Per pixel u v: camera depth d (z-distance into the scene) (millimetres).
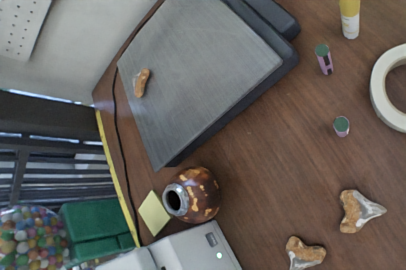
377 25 238
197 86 339
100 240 518
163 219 426
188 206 301
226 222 354
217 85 317
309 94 297
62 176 1072
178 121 354
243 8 317
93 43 562
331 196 264
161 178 453
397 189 212
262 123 336
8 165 843
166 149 364
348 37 260
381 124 233
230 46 310
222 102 309
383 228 215
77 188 933
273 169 318
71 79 621
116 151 566
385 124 230
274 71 287
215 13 334
